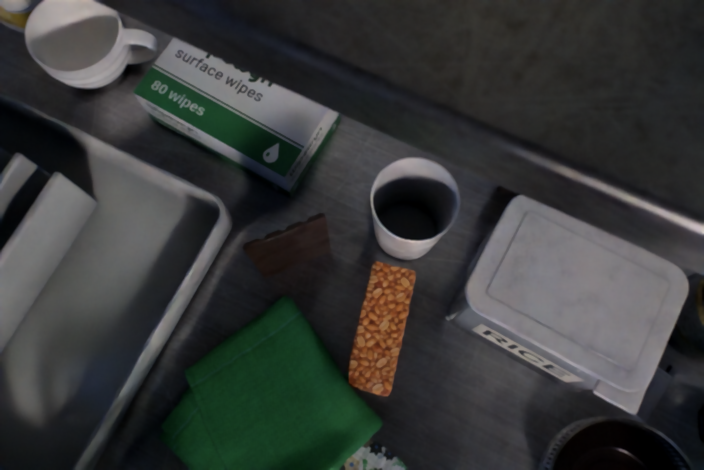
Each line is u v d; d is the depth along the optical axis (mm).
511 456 549
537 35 108
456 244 602
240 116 575
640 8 109
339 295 589
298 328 565
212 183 621
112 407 520
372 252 600
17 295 553
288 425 546
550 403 561
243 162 591
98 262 595
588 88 105
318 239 540
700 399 562
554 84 105
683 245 105
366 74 106
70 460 547
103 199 613
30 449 549
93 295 586
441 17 109
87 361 570
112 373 567
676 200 99
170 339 579
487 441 553
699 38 107
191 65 590
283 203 615
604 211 107
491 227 607
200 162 627
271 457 539
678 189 100
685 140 102
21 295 559
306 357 558
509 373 568
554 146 102
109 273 592
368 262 598
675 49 107
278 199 616
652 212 100
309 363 556
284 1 110
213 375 561
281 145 567
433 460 548
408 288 576
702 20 108
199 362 568
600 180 101
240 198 616
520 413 559
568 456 541
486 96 105
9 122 636
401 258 589
